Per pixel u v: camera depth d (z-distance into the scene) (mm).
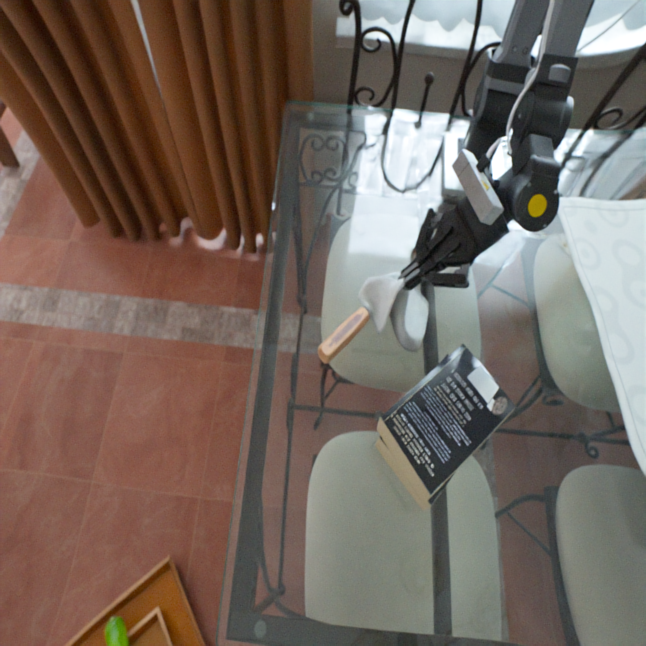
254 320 1549
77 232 1701
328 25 1094
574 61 483
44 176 1824
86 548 1236
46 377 1451
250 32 976
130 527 1263
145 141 1314
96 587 1195
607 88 1156
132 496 1300
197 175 1389
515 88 674
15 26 1018
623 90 1162
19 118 1271
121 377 1455
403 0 991
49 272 1624
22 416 1394
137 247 1673
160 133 1277
